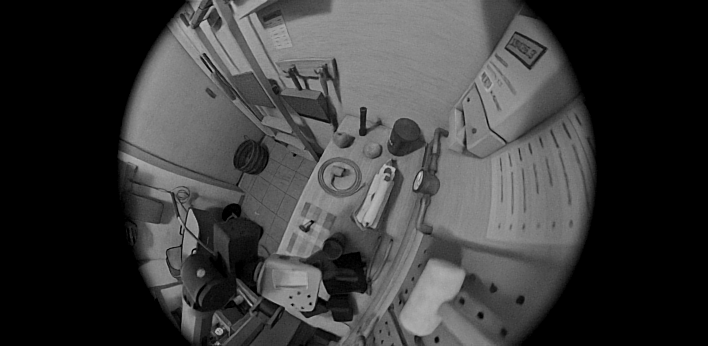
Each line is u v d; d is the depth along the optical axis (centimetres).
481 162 18.4
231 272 9.1
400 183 46.7
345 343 22.0
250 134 138.4
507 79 7.7
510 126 9.5
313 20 19.4
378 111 48.9
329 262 17.9
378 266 37.0
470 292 7.8
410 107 39.8
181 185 47.4
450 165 31.1
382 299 28.0
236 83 43.3
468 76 19.6
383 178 33.6
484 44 10.5
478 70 16.6
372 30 20.0
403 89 34.3
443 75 23.6
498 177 13.0
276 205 130.2
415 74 27.7
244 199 132.5
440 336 5.9
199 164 76.0
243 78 38.6
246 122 124.5
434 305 7.6
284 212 127.6
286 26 21.1
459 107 27.9
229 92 61.2
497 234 9.8
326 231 41.5
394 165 49.1
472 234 14.7
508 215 9.1
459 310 5.3
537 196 5.4
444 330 6.3
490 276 6.7
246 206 129.4
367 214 30.6
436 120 39.0
